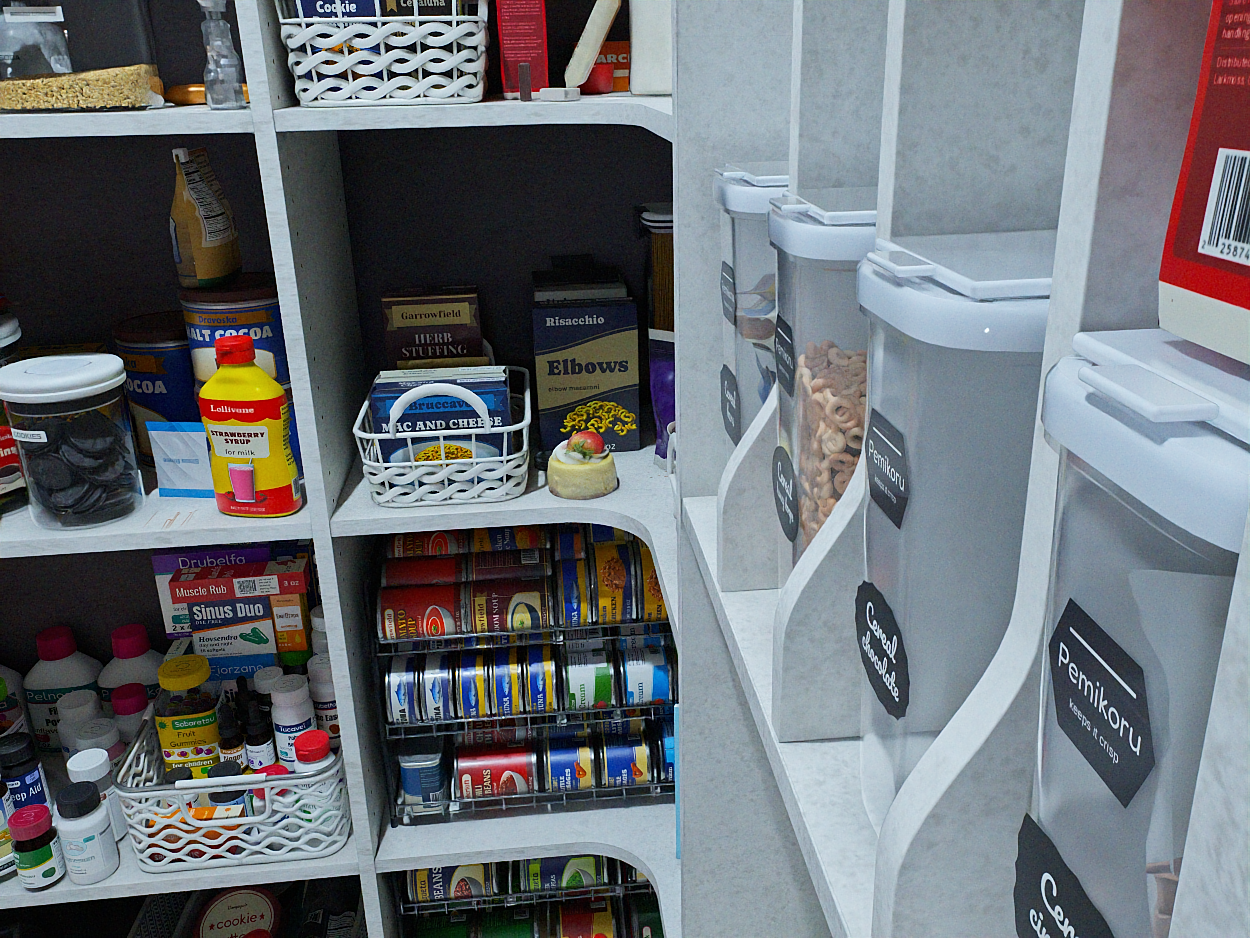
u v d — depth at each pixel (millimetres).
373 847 1315
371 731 1345
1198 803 177
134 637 1486
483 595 1273
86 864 1282
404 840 1350
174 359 1264
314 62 1016
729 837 937
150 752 1455
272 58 1022
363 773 1275
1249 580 161
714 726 896
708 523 773
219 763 1350
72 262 1376
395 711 1296
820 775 501
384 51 1073
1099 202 282
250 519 1168
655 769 1389
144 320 1306
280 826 1297
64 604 1537
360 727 1272
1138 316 294
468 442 1181
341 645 1207
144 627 1509
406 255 1414
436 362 1256
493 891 1406
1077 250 292
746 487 649
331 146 1307
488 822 1377
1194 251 239
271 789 1296
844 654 511
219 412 1130
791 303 616
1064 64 426
